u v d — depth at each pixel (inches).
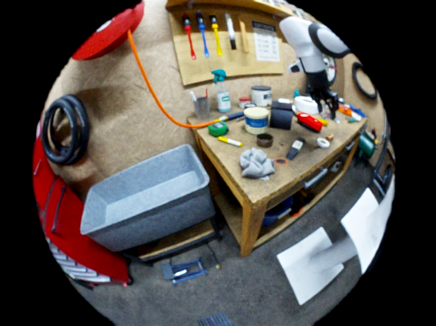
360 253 8.13
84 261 15.83
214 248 39.94
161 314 23.37
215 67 23.98
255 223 18.74
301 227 38.96
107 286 27.62
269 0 8.74
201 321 23.65
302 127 19.65
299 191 39.06
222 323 21.23
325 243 31.56
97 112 19.51
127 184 29.96
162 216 22.14
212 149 18.19
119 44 11.81
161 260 38.15
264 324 18.33
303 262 29.96
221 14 15.36
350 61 25.09
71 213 19.19
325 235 33.53
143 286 30.74
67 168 20.95
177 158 31.98
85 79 13.67
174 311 24.75
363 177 43.97
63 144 17.59
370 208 12.06
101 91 17.55
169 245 35.13
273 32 20.61
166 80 22.62
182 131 31.03
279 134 18.74
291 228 39.73
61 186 17.93
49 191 12.92
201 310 25.21
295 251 33.39
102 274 19.35
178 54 19.63
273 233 32.28
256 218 17.57
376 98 19.36
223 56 22.84
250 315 22.12
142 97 22.64
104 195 28.39
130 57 16.40
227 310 24.61
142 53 16.99
